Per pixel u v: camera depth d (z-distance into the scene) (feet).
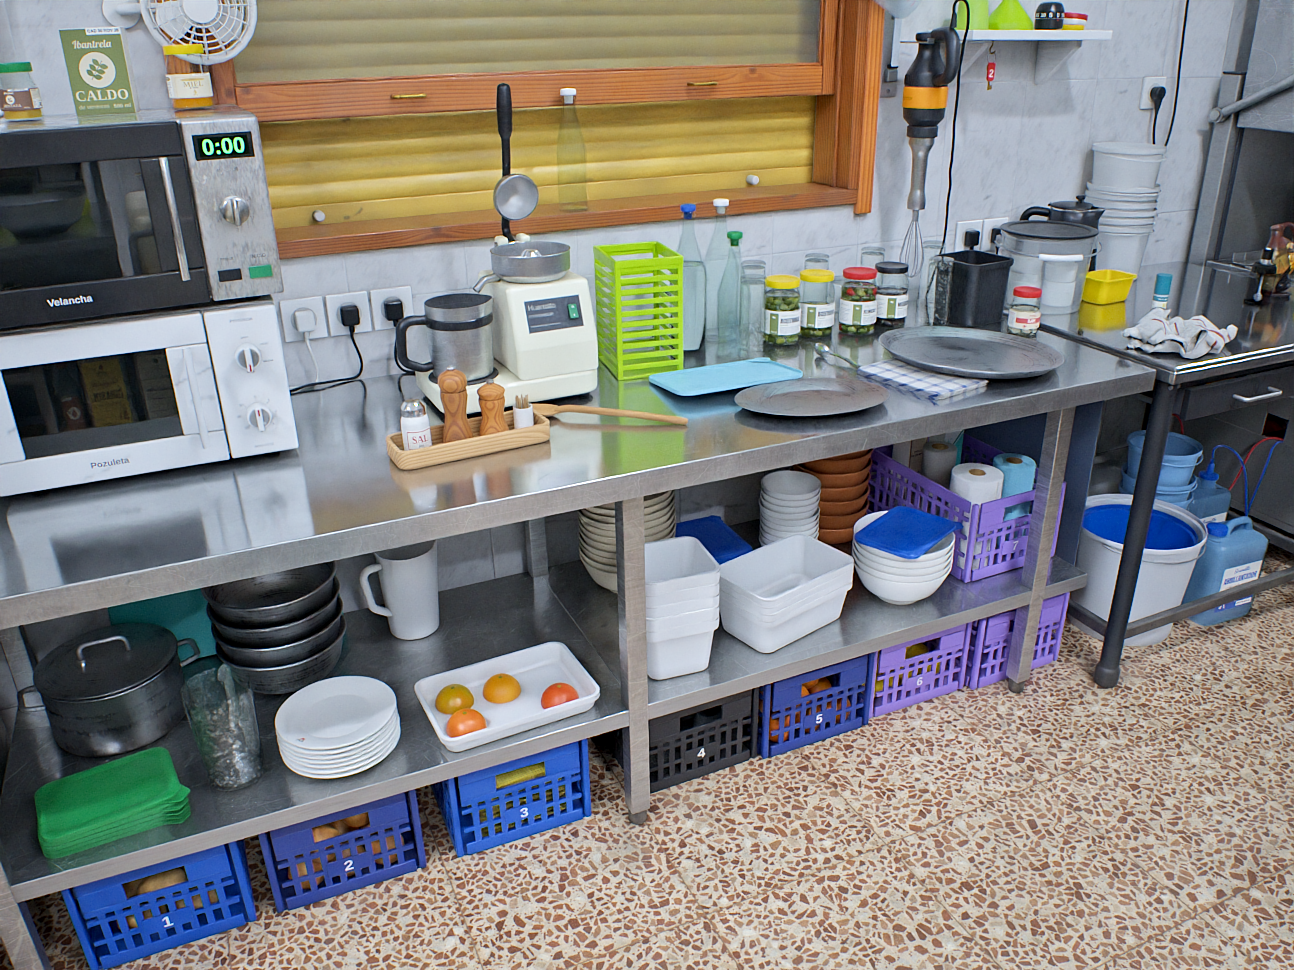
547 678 6.533
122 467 5.195
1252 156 9.415
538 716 6.002
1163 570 8.042
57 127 4.555
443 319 5.900
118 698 5.722
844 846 6.433
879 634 6.960
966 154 8.401
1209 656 8.284
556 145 7.481
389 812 6.024
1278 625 8.689
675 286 6.549
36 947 5.133
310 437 5.838
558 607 7.349
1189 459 8.650
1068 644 8.492
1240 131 9.194
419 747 5.922
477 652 6.829
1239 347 7.123
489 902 6.053
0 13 5.330
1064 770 7.047
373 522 4.809
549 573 7.811
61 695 5.653
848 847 6.424
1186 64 9.067
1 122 4.938
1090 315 7.941
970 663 7.876
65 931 5.843
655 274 7.020
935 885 6.119
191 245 4.906
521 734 6.024
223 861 5.665
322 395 6.516
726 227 7.710
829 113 8.024
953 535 7.189
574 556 8.248
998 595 7.408
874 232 8.303
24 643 6.314
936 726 7.528
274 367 5.323
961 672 7.863
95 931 5.820
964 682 7.984
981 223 8.706
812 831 6.561
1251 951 5.596
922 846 6.418
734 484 8.666
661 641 6.341
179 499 5.079
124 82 5.159
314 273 6.559
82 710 5.677
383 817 6.020
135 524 4.823
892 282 8.573
